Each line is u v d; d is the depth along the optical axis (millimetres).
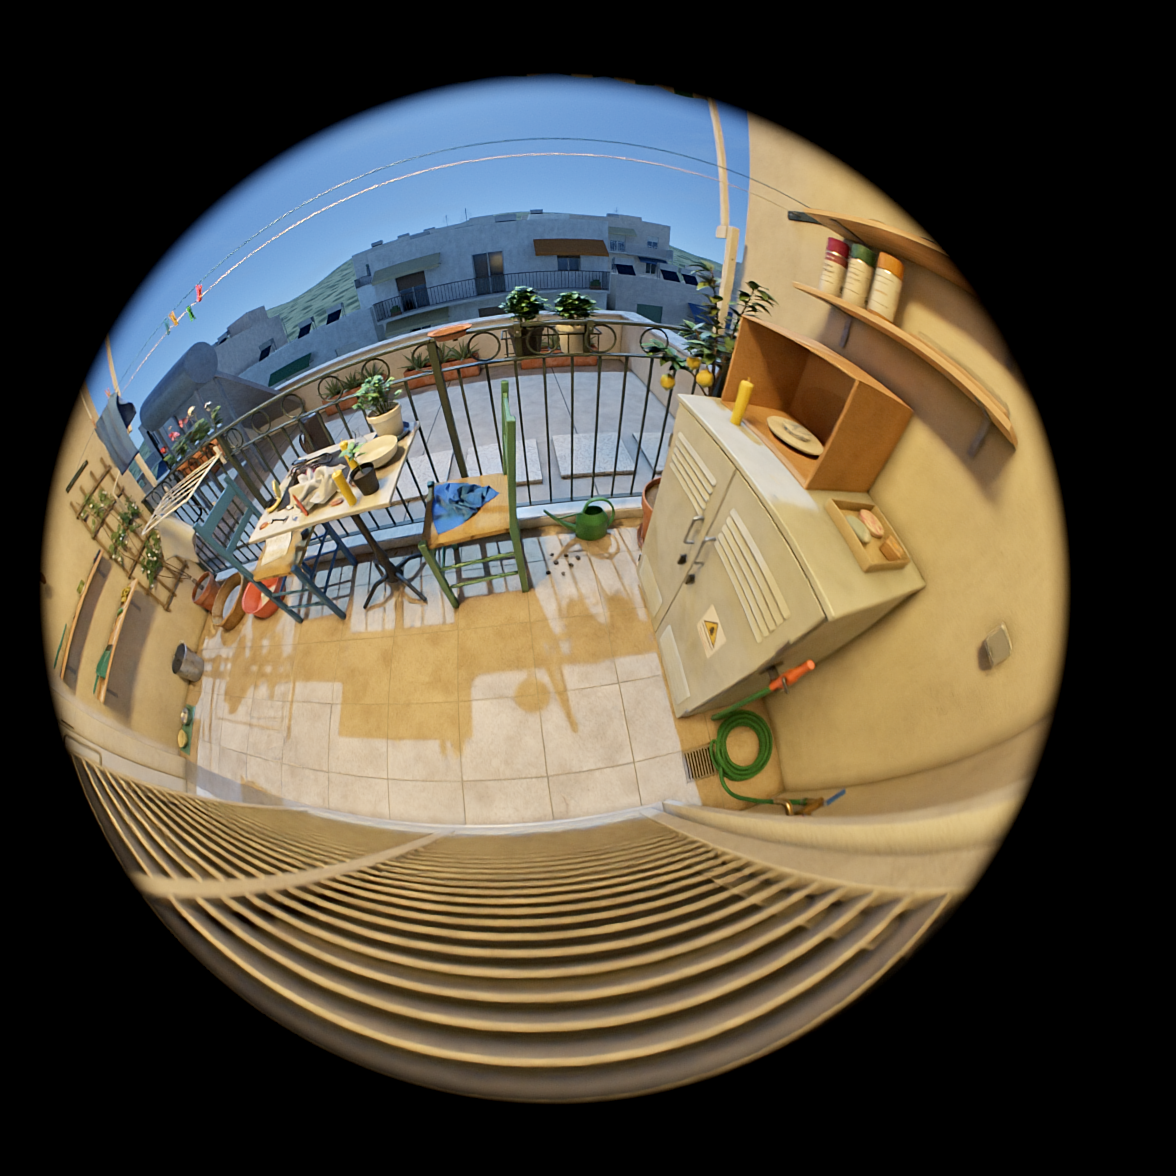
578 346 1007
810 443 598
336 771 1022
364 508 825
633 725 1152
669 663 1139
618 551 1612
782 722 1011
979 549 217
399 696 1227
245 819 411
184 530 842
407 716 1181
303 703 1181
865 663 612
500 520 1137
